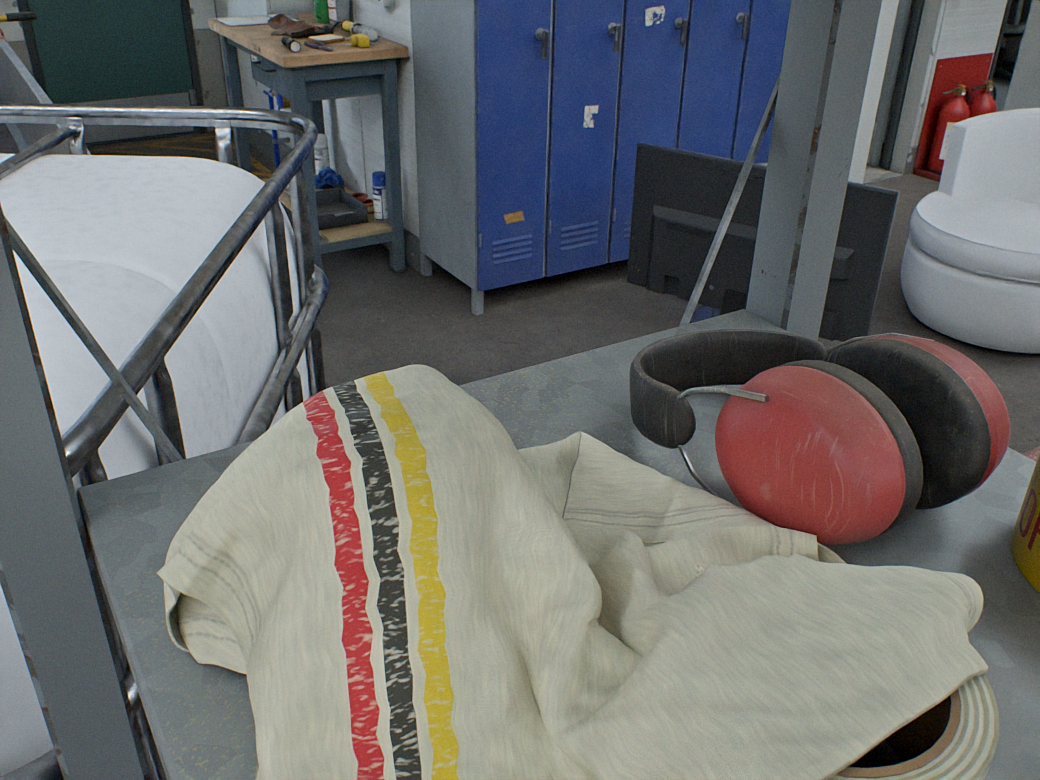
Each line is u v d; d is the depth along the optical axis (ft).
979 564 1.421
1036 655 1.258
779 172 2.035
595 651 1.107
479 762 1.055
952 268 10.896
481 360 10.771
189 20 18.252
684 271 11.605
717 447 1.494
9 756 2.229
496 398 1.833
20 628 1.481
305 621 1.036
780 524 1.396
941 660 0.997
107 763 1.679
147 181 3.940
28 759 2.267
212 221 3.755
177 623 1.241
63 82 17.609
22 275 3.054
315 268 4.772
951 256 10.784
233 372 3.482
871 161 17.825
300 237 4.357
